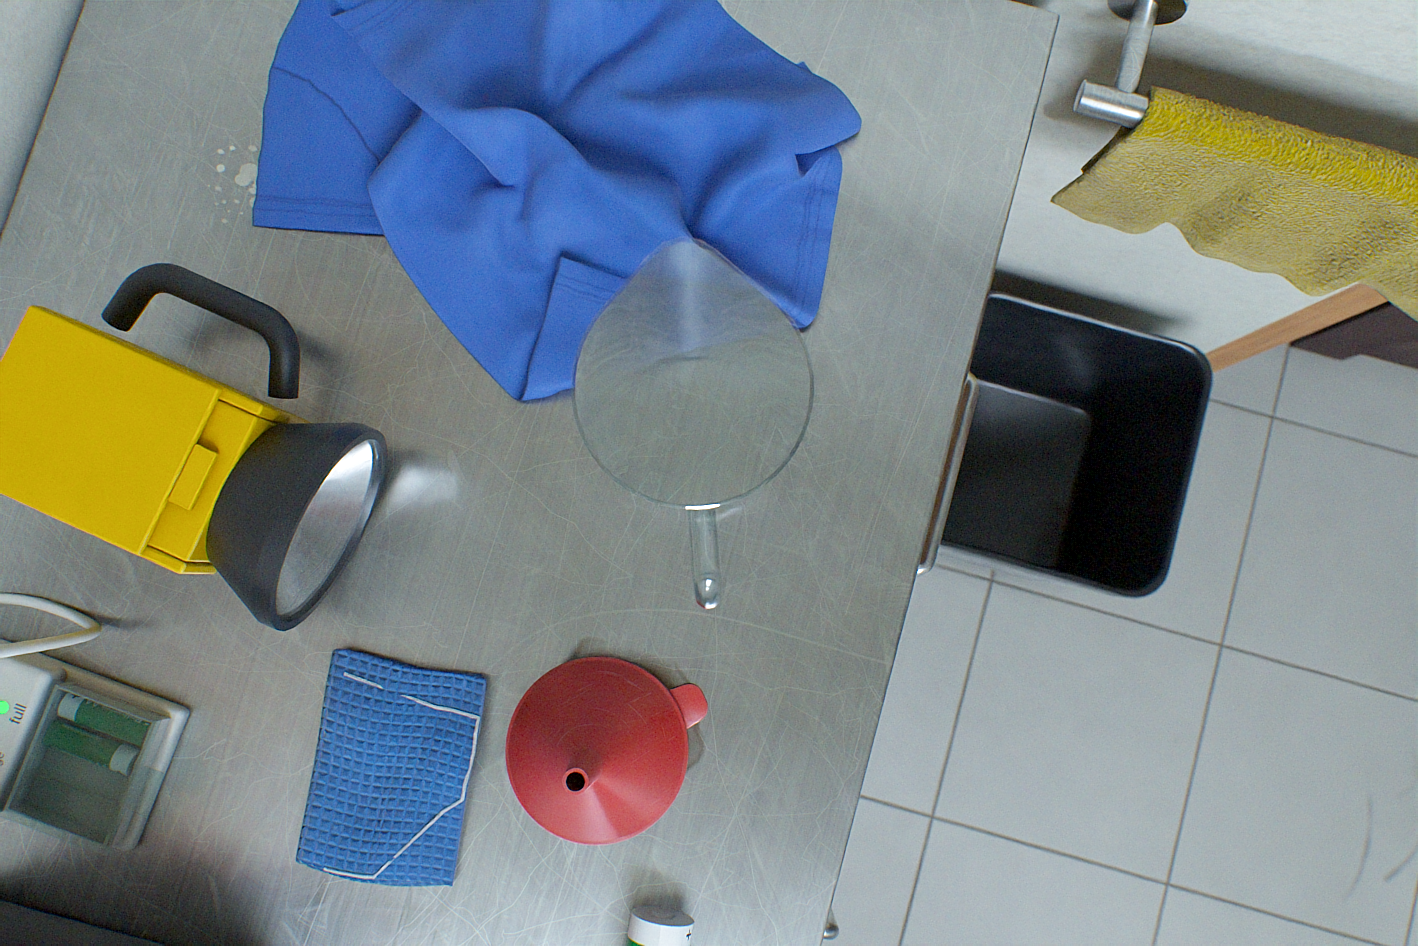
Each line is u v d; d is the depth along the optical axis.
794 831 0.659
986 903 1.477
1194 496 1.536
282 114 0.699
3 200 0.704
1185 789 1.495
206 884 0.653
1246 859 1.486
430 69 0.674
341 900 0.653
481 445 0.682
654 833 0.658
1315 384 1.555
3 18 0.663
